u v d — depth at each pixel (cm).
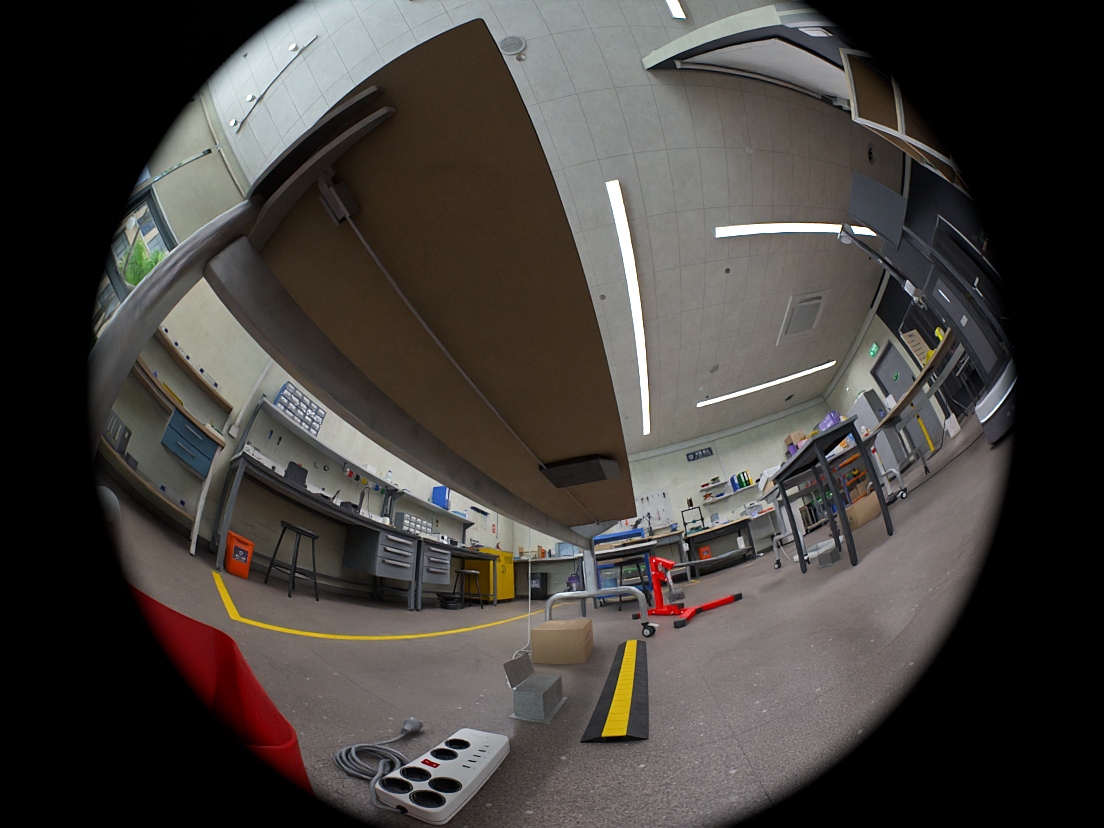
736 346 323.5
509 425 55.8
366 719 15.9
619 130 136.3
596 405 52.0
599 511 119.7
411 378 42.9
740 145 126.3
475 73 11.6
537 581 414.4
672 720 22.3
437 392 46.3
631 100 113.8
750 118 101.0
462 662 68.3
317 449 186.1
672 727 19.8
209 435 62.8
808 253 197.0
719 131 121.3
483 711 32.8
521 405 50.7
